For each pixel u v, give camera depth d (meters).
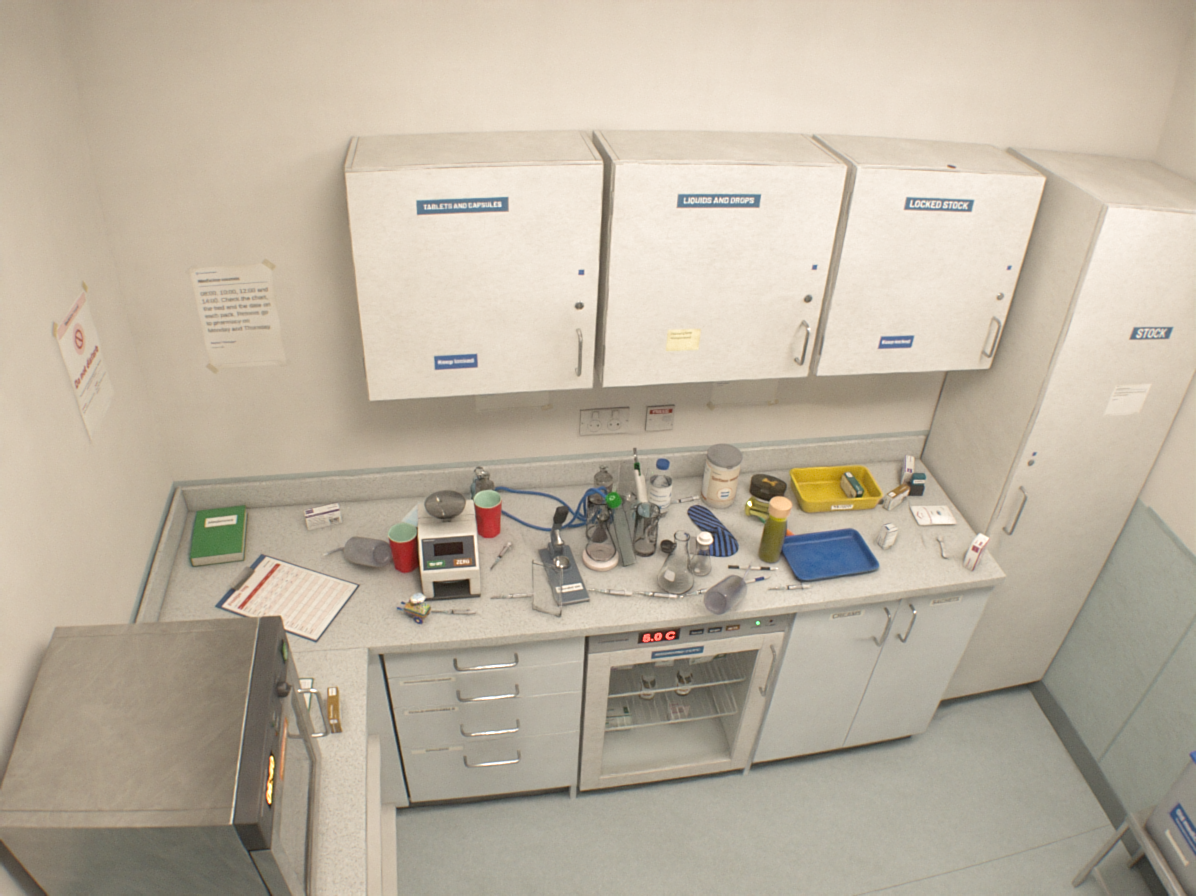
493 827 2.651
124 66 1.752
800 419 2.692
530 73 1.943
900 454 2.818
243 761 1.284
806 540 2.478
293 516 2.483
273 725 1.378
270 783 1.308
